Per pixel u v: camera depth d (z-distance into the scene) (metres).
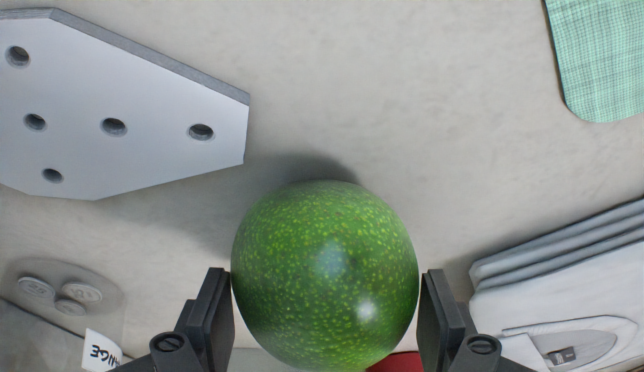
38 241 0.232
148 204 0.210
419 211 0.224
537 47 0.154
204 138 0.174
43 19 0.127
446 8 0.142
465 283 0.284
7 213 0.211
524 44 0.153
